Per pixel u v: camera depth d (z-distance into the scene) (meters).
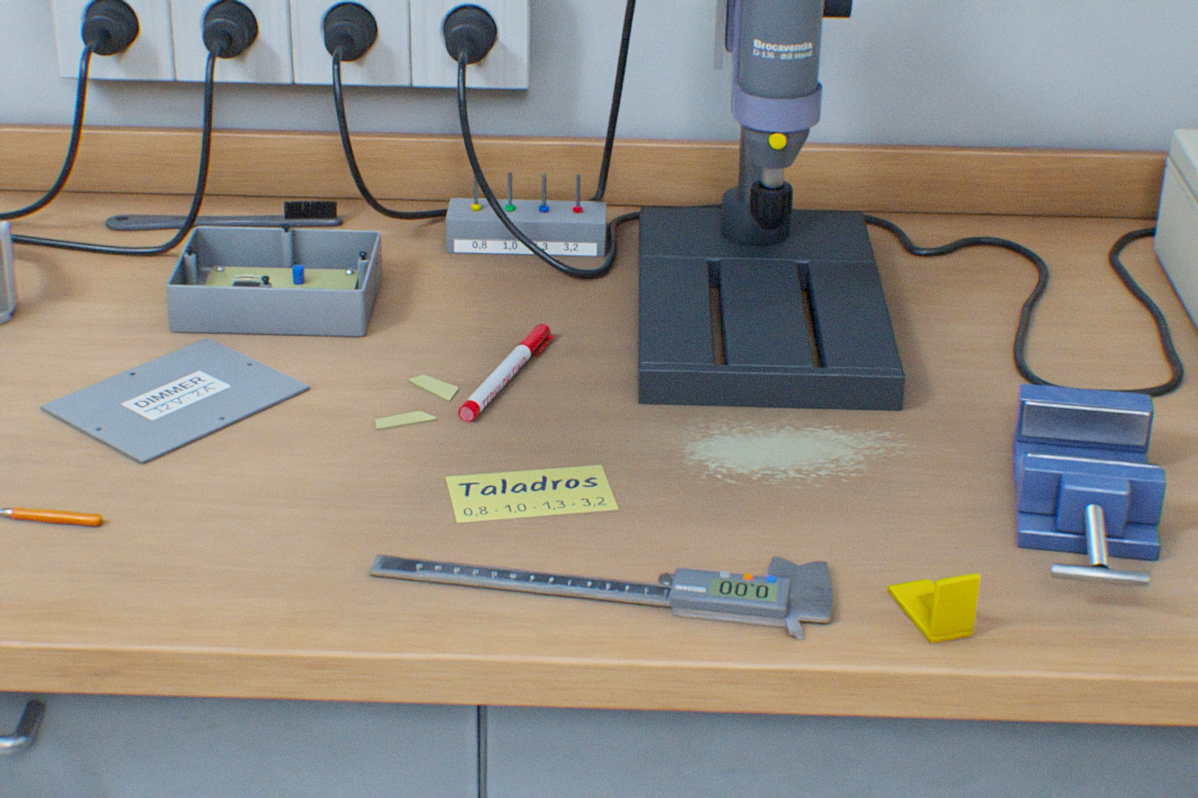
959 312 1.373
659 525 1.124
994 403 1.257
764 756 1.085
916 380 1.283
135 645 1.015
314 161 1.519
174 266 1.420
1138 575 1.030
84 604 1.047
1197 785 1.086
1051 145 1.514
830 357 1.256
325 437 1.206
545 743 1.085
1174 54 1.479
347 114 1.518
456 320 1.350
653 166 1.513
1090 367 1.303
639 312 1.313
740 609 1.035
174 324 1.323
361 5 1.442
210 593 1.057
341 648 1.015
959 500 1.153
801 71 1.221
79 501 1.137
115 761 1.099
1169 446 1.212
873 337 1.282
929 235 1.488
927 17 1.472
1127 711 1.014
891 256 1.454
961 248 1.468
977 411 1.248
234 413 1.224
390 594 1.059
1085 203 1.517
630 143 1.507
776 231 1.405
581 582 1.063
